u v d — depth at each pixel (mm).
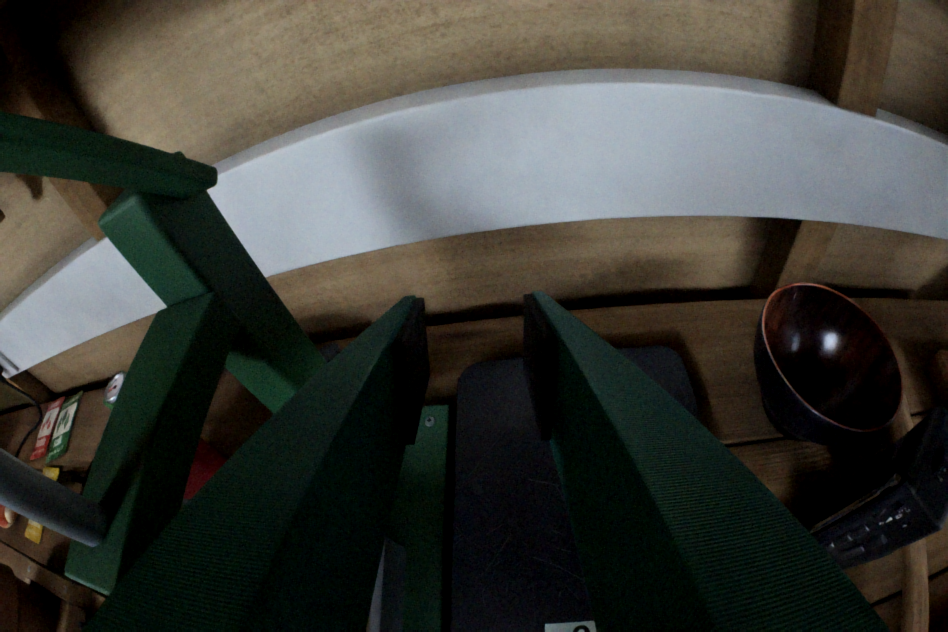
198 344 127
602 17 170
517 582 224
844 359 224
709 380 281
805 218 228
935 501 97
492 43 193
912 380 228
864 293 329
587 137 209
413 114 201
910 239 247
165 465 108
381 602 202
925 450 109
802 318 239
